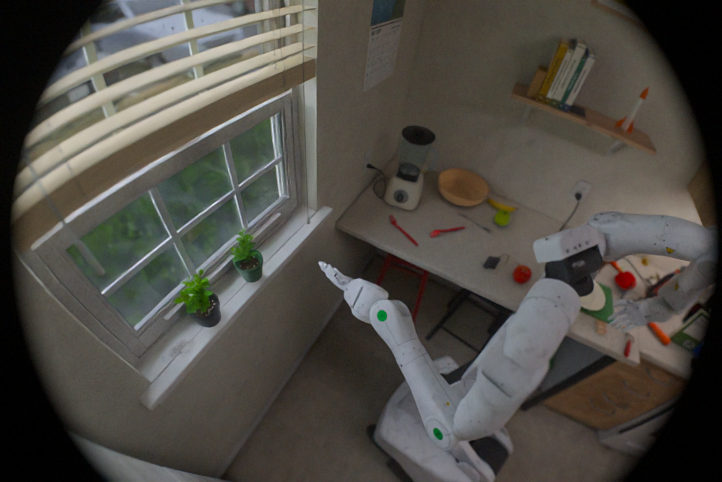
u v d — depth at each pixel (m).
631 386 1.297
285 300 1.279
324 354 1.904
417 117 1.635
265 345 1.285
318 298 1.682
